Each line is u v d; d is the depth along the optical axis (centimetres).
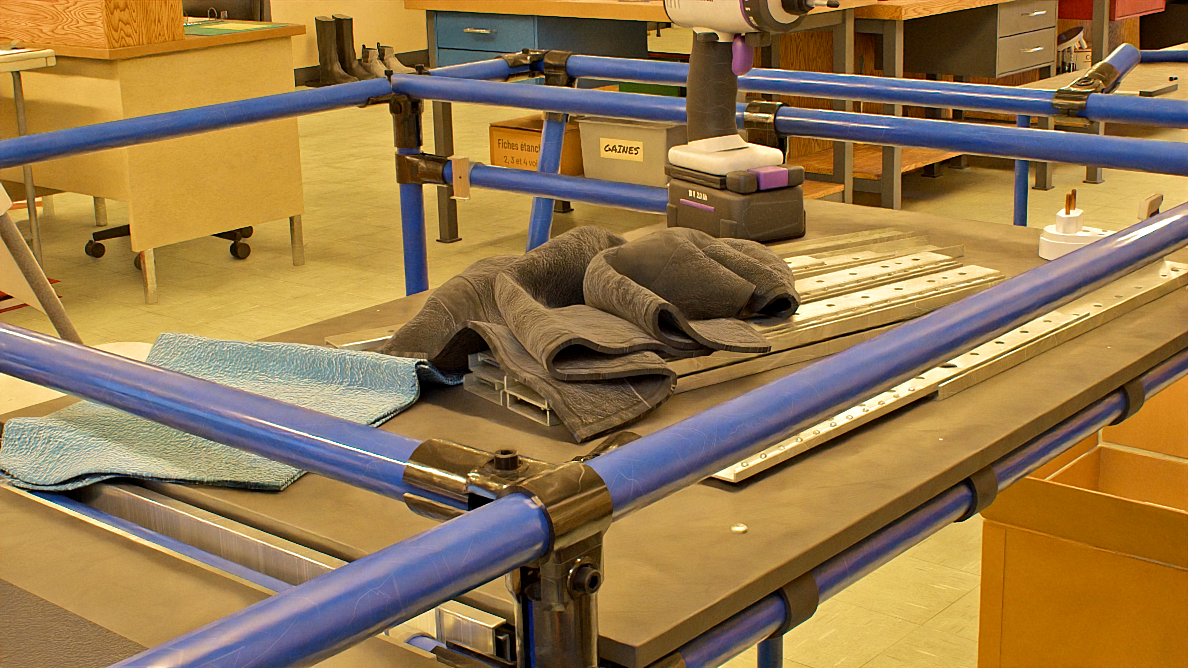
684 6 142.7
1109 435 247.9
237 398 80.3
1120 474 247.7
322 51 939.4
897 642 269.2
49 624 74.6
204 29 505.6
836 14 500.1
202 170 496.1
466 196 192.1
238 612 57.3
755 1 134.7
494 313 112.0
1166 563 208.7
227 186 503.9
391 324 121.7
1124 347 110.9
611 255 108.0
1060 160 144.8
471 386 106.6
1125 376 107.2
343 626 58.8
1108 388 105.5
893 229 145.1
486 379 104.5
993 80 683.5
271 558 85.3
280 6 929.5
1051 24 587.9
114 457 94.4
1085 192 603.1
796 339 109.1
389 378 103.7
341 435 75.2
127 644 72.5
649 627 73.2
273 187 517.2
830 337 111.7
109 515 92.0
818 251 138.6
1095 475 248.8
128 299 496.0
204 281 514.4
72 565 81.5
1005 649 225.1
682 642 74.1
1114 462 247.9
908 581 291.2
